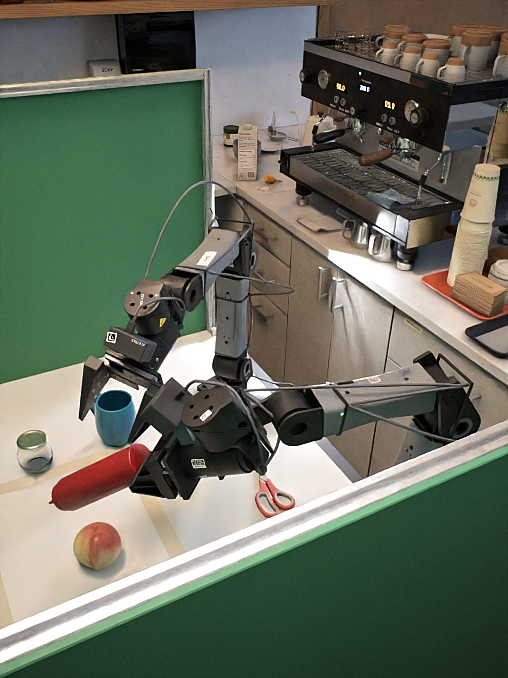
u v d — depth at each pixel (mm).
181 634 365
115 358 1069
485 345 1584
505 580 557
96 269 1616
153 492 940
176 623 357
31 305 1580
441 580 495
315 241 2123
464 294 1778
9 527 1266
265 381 1682
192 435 898
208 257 1226
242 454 863
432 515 438
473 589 533
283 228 2326
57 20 2528
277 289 2481
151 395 1037
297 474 1402
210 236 1287
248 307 2750
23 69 2554
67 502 1008
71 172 1470
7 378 1644
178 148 1566
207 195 1643
